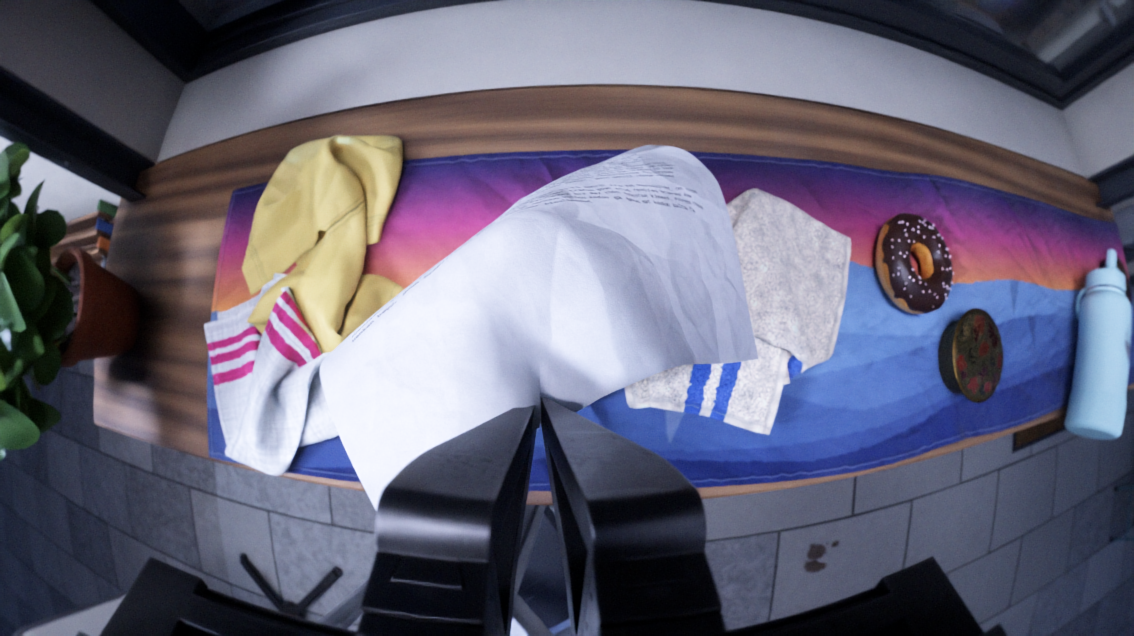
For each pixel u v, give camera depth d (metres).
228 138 0.441
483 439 0.098
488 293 0.145
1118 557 0.960
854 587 1.172
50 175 0.371
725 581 1.218
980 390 0.314
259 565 1.264
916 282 0.332
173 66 0.423
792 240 0.361
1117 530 1.001
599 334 0.144
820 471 0.347
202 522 1.296
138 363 0.392
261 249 0.399
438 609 0.054
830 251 0.369
